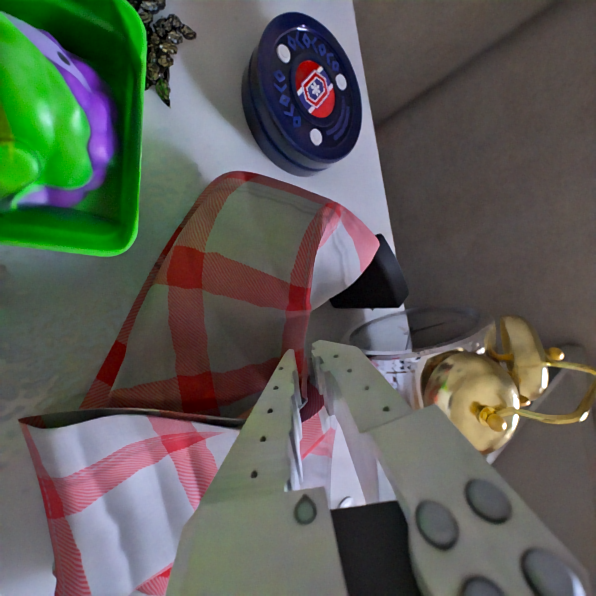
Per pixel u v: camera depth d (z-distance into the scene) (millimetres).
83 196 94
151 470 125
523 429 742
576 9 605
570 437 673
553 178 677
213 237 123
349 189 216
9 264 116
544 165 685
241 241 120
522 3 602
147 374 128
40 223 84
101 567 111
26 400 117
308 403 120
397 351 144
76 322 126
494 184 773
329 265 129
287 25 162
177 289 128
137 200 97
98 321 130
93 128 89
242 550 53
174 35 142
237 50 173
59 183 87
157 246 145
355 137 186
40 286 120
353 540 55
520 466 765
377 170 233
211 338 140
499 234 786
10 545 114
